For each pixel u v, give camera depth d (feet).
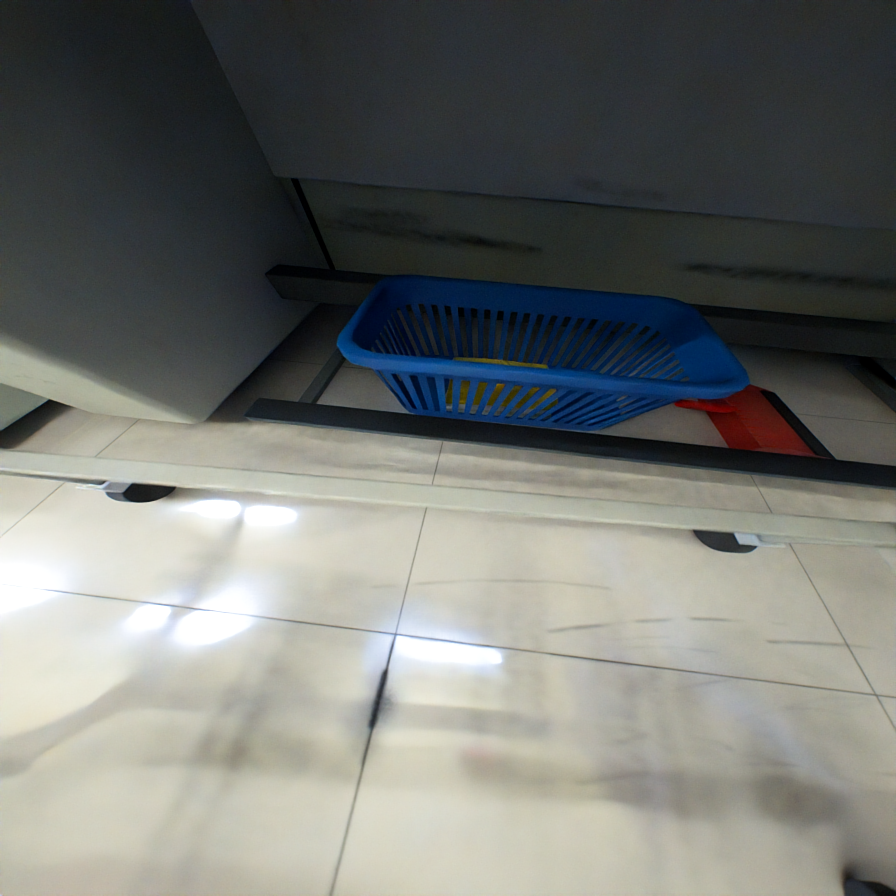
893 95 1.031
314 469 1.400
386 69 1.106
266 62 1.124
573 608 1.078
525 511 0.689
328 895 0.677
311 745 0.826
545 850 0.732
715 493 1.426
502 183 1.422
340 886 0.685
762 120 1.124
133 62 0.897
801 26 0.920
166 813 0.739
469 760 0.823
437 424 1.226
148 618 0.995
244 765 0.796
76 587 1.042
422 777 0.799
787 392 1.962
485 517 1.288
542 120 1.193
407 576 1.119
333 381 1.806
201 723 0.843
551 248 1.812
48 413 1.536
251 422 1.566
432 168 1.395
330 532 1.212
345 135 1.312
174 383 1.209
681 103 1.105
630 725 0.885
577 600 1.096
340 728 0.851
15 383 1.056
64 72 0.768
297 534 1.200
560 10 0.941
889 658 1.028
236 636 0.975
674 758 0.845
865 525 0.710
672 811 0.782
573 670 0.962
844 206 1.357
